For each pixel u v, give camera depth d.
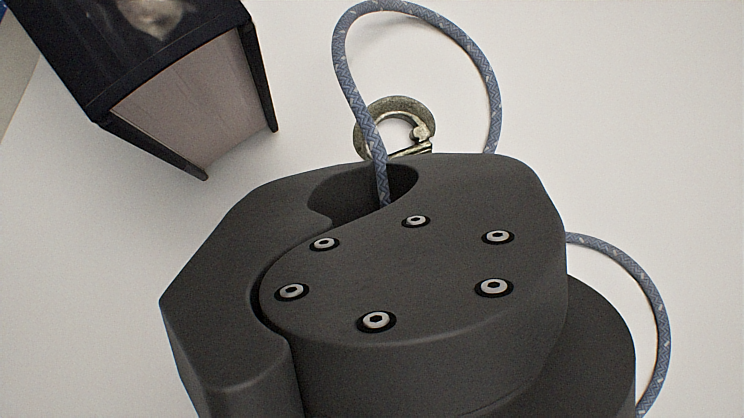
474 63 0.266
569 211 0.268
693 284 0.273
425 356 0.073
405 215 0.111
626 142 0.272
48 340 0.241
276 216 0.120
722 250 0.275
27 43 0.244
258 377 0.070
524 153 0.266
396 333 0.074
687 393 0.270
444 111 0.263
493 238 0.095
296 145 0.255
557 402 0.078
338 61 0.204
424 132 0.253
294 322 0.080
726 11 0.281
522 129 0.267
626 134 0.272
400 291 0.084
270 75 0.255
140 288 0.245
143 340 0.245
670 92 0.276
